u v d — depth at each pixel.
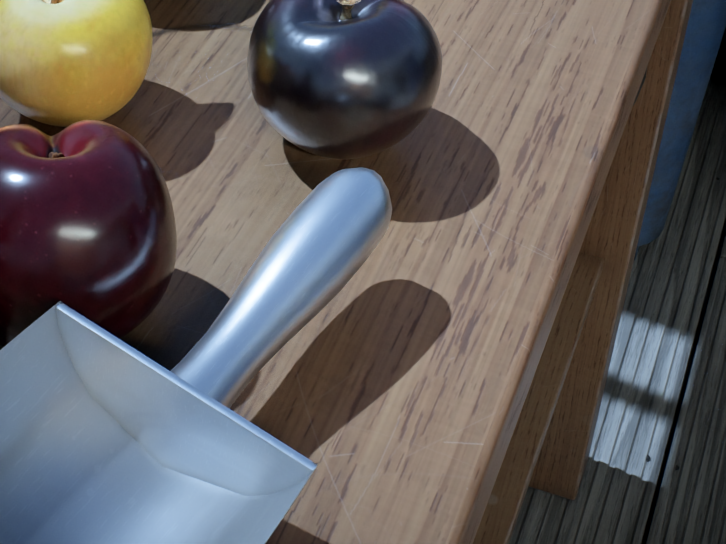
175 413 0.355
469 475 0.377
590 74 0.511
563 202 0.459
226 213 0.445
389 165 0.467
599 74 0.511
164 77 0.493
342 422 0.387
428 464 0.378
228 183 0.455
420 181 0.462
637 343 1.617
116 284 0.370
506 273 0.434
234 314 0.371
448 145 0.476
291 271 0.379
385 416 0.389
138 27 0.449
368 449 0.381
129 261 0.370
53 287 0.363
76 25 0.437
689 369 1.619
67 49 0.435
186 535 0.350
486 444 0.385
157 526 0.353
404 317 0.417
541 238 0.446
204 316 0.412
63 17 0.437
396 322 0.415
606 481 1.474
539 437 1.112
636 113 1.172
